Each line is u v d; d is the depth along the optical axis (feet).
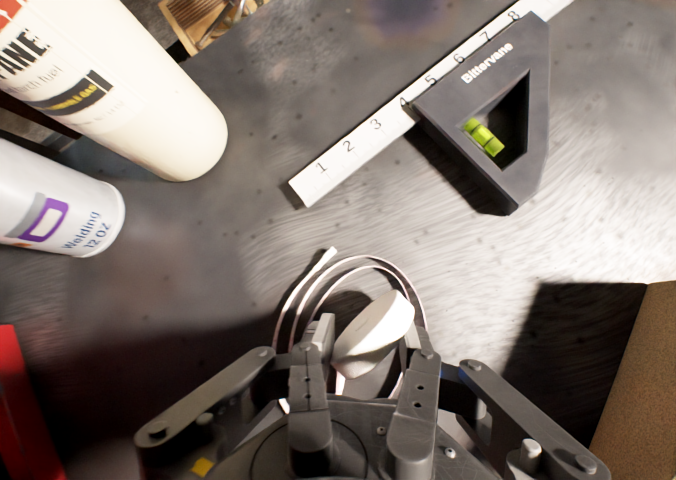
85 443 0.740
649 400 0.493
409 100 0.747
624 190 0.663
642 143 0.676
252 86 0.874
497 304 0.657
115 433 0.733
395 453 0.259
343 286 0.717
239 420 0.390
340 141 0.754
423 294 0.685
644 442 0.465
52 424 0.764
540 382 0.616
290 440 0.271
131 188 0.869
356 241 0.734
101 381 0.766
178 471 0.295
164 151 0.698
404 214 0.729
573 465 0.275
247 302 0.747
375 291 0.703
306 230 0.760
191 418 0.328
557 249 0.660
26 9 0.384
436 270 0.691
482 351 0.644
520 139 0.684
